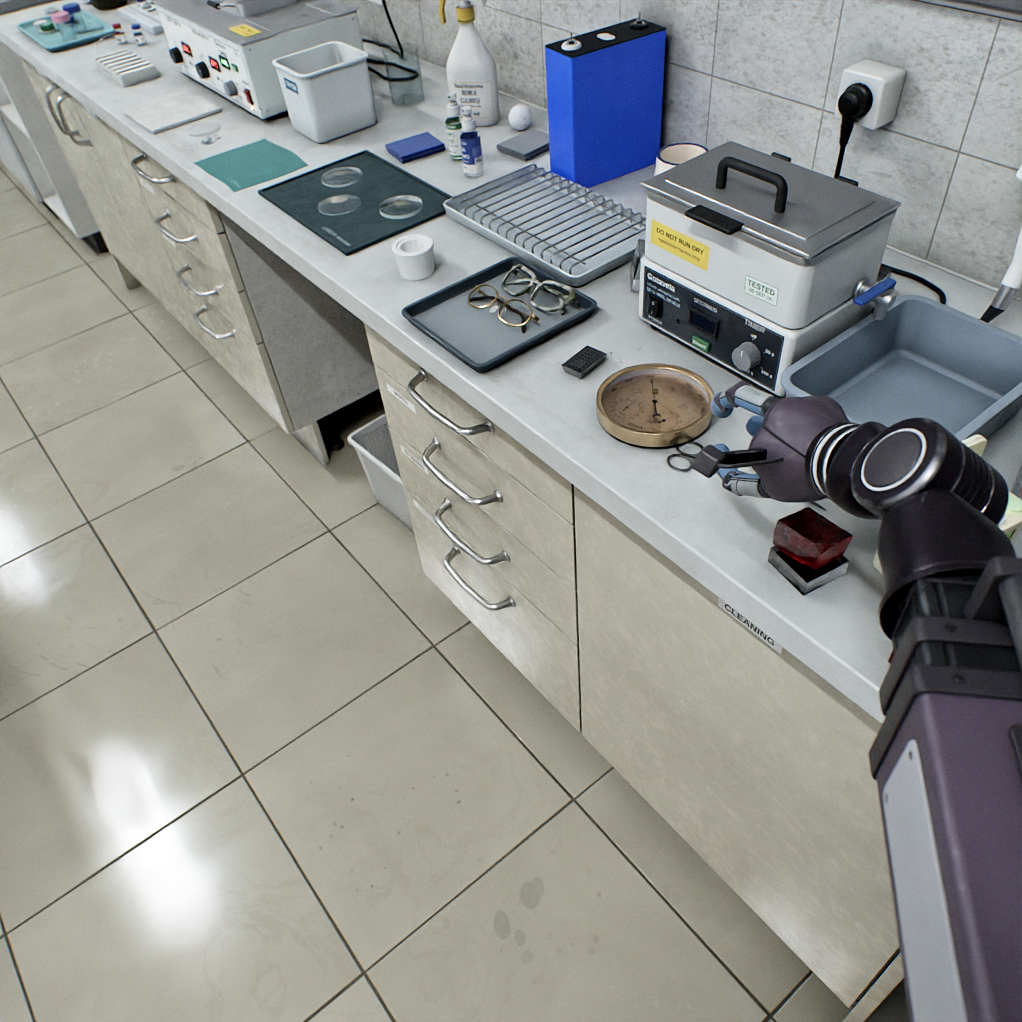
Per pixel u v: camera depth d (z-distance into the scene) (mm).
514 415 982
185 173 1548
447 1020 1328
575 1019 1315
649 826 1518
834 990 1174
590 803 1556
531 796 1574
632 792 1564
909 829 392
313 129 1551
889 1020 1283
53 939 1458
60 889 1518
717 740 1073
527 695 1724
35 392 2595
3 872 1548
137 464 2322
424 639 1840
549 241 1248
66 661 1872
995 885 334
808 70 1135
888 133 1091
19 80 2725
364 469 2058
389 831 1547
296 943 1424
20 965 1433
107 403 2528
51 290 3027
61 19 2071
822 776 915
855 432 589
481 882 1471
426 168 1463
